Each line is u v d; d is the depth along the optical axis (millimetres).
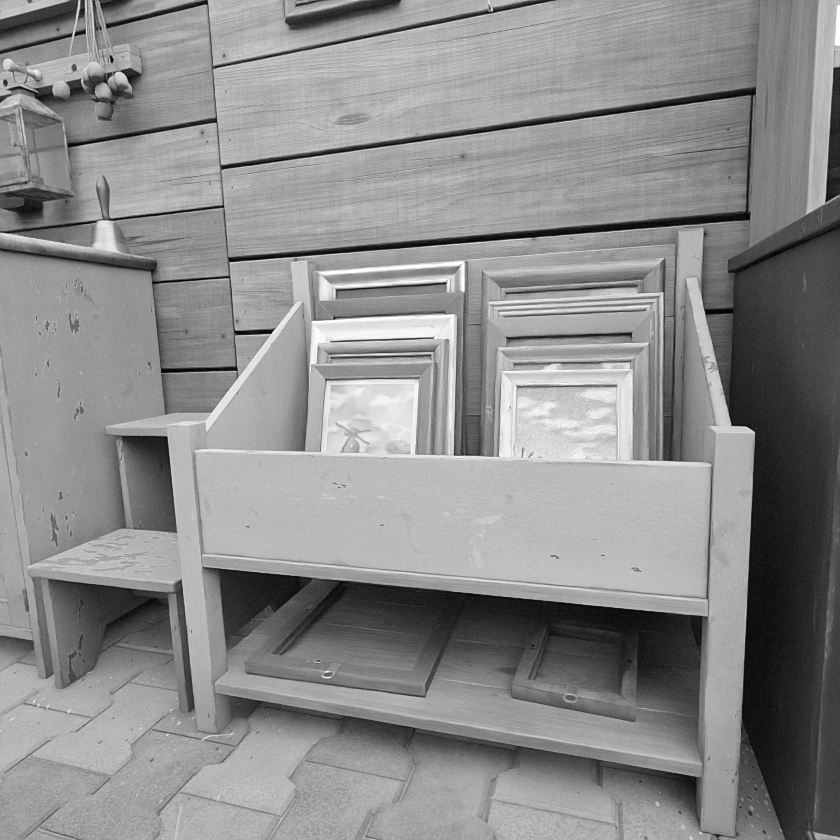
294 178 1208
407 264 1138
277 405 1104
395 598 1182
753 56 942
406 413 1024
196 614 894
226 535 862
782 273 723
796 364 668
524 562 732
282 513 827
